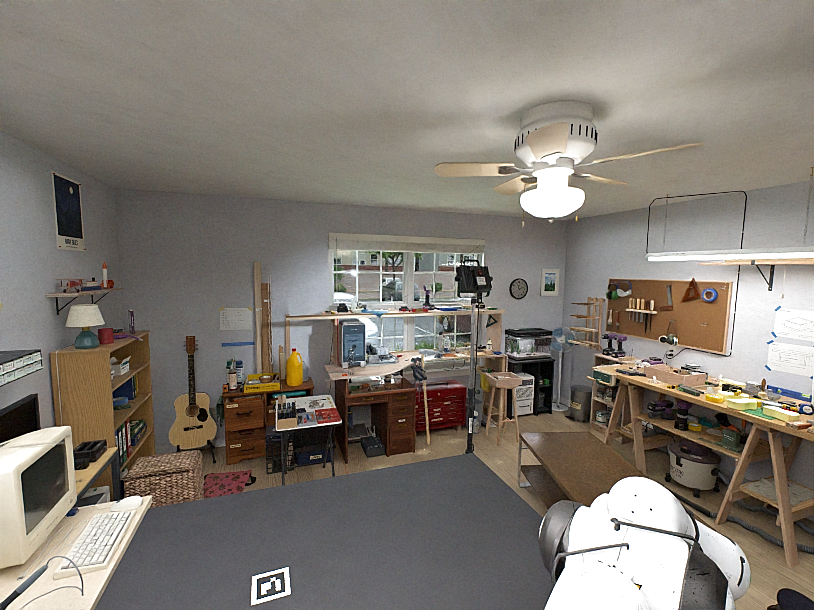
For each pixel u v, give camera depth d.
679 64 1.217
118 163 2.465
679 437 3.424
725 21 1.007
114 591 0.983
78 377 2.279
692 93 1.411
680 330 3.537
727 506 2.606
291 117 1.682
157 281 3.406
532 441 2.927
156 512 1.302
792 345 2.789
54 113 1.670
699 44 1.110
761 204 2.948
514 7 0.964
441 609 0.942
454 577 1.041
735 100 1.464
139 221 3.316
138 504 1.599
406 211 4.141
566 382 4.980
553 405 4.882
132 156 2.305
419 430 3.899
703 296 3.306
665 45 1.117
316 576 1.039
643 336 3.895
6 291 1.899
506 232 4.600
